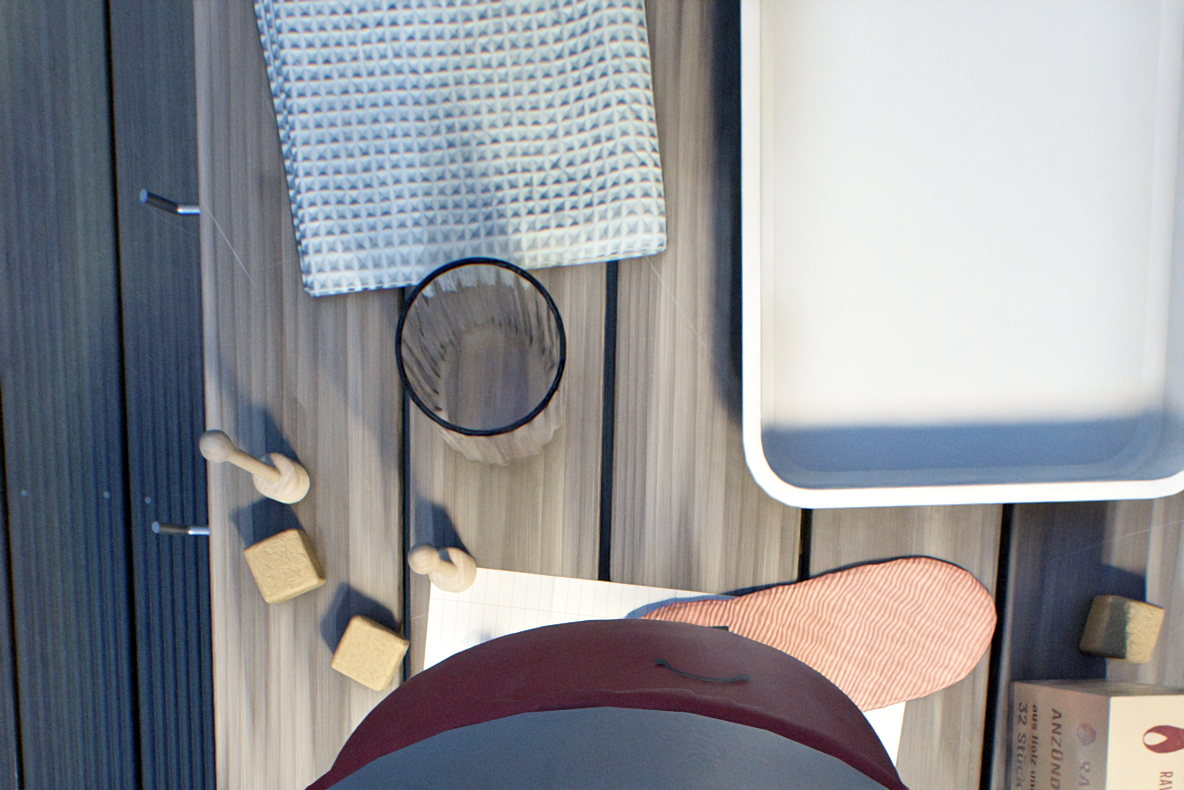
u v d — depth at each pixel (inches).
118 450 52.25
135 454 52.27
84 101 49.79
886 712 21.21
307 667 21.08
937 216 19.67
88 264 50.97
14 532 52.86
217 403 20.30
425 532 20.67
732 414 20.33
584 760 3.05
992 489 19.02
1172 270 19.54
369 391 20.26
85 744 54.58
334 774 3.57
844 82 19.32
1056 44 19.22
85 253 50.84
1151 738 17.15
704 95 19.46
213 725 54.36
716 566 20.78
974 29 19.18
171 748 54.54
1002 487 19.02
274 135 19.56
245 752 21.34
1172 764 17.22
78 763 54.66
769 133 19.42
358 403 20.30
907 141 19.47
